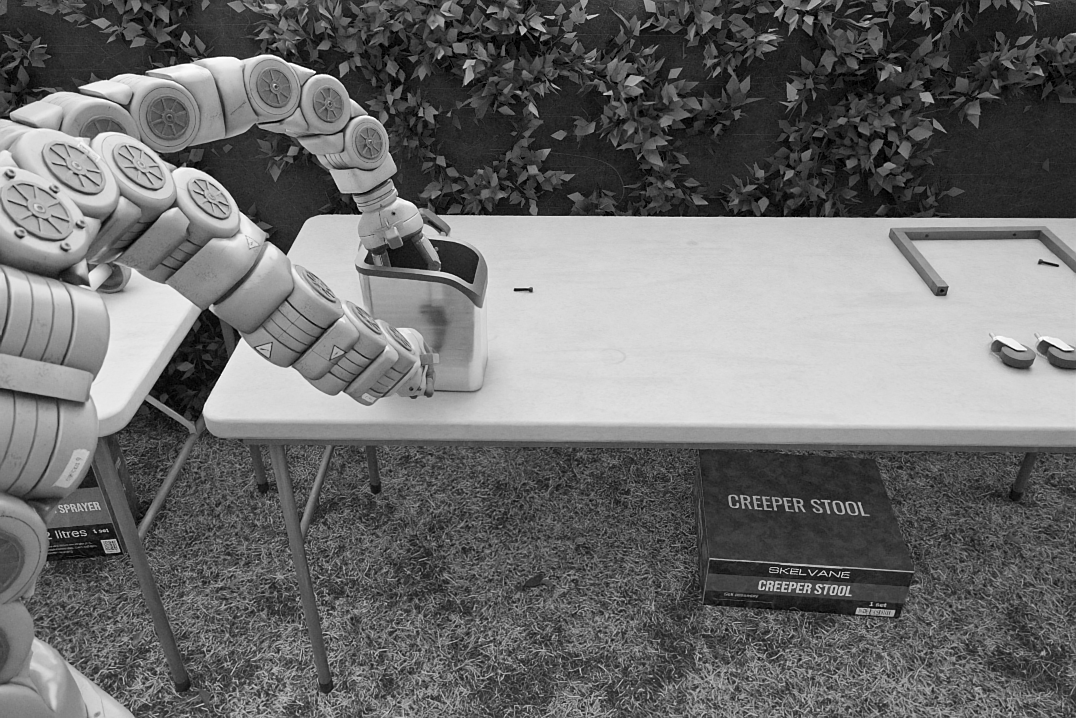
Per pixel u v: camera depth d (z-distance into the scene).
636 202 2.189
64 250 0.672
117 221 0.767
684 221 1.914
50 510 0.650
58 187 0.699
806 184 2.052
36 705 0.675
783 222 1.909
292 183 2.176
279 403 1.368
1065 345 1.448
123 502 1.523
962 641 1.909
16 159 0.699
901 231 1.825
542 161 2.134
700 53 1.988
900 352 1.486
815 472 2.133
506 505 2.253
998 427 1.320
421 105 2.063
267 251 0.900
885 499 2.055
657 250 1.799
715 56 1.992
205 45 1.996
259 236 0.908
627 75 2.018
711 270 1.728
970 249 1.801
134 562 1.595
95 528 2.057
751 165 2.132
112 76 2.039
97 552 2.097
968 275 1.710
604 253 1.788
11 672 0.664
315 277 0.961
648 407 1.359
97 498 2.010
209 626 1.941
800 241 1.833
